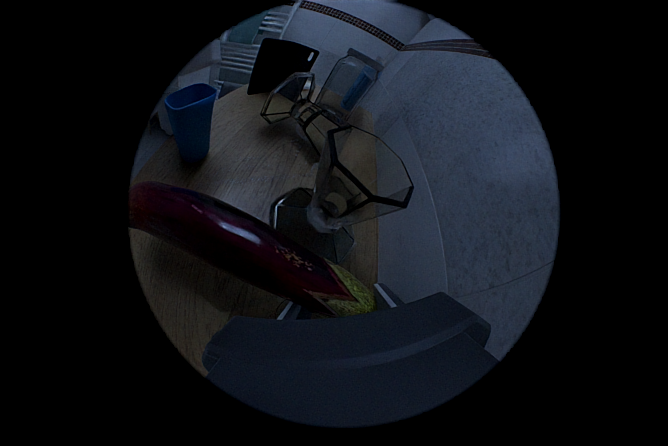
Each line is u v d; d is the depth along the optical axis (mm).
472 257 112
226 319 107
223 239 62
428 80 261
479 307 84
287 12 367
